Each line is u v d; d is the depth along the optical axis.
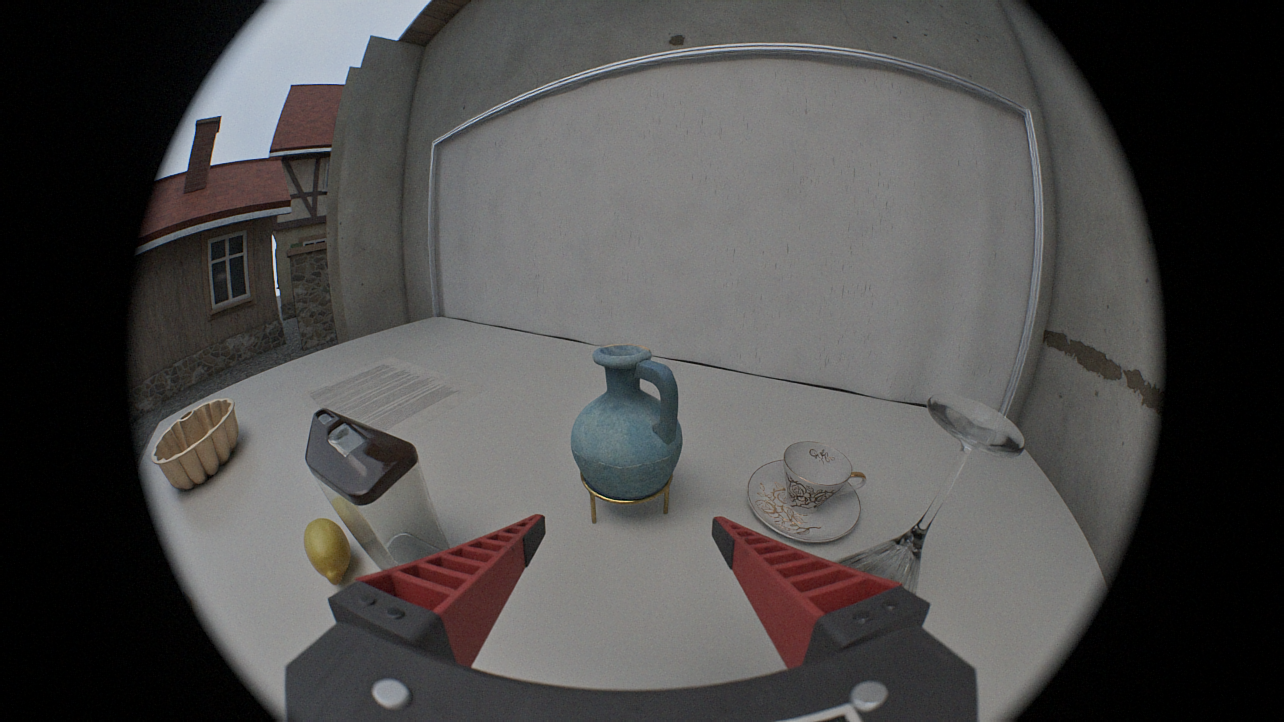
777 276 0.601
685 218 0.651
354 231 1.079
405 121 1.106
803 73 0.433
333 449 0.142
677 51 0.496
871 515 0.275
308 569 0.136
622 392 0.259
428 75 0.987
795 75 0.442
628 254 0.735
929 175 0.390
